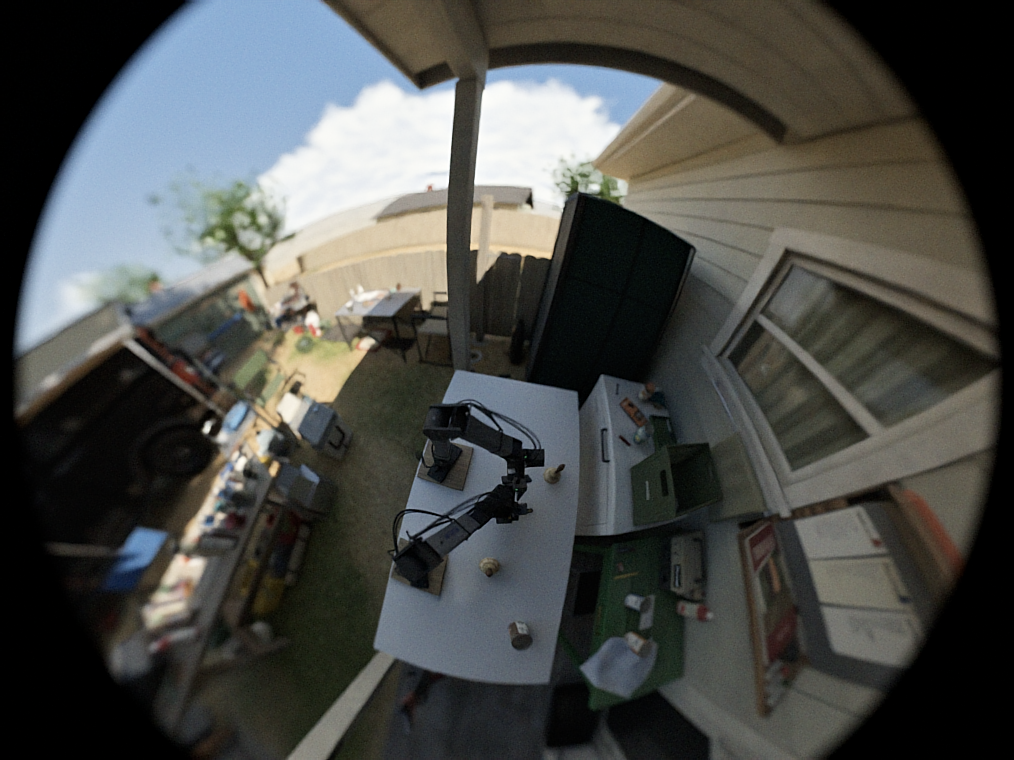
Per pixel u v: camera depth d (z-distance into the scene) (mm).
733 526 281
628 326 1137
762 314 358
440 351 2410
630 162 893
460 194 510
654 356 1413
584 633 493
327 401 1681
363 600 504
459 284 848
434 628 261
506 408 1026
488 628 294
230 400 1062
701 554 306
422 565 260
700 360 813
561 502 719
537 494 743
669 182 699
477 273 1873
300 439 1261
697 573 270
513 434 932
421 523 592
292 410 1151
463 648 215
